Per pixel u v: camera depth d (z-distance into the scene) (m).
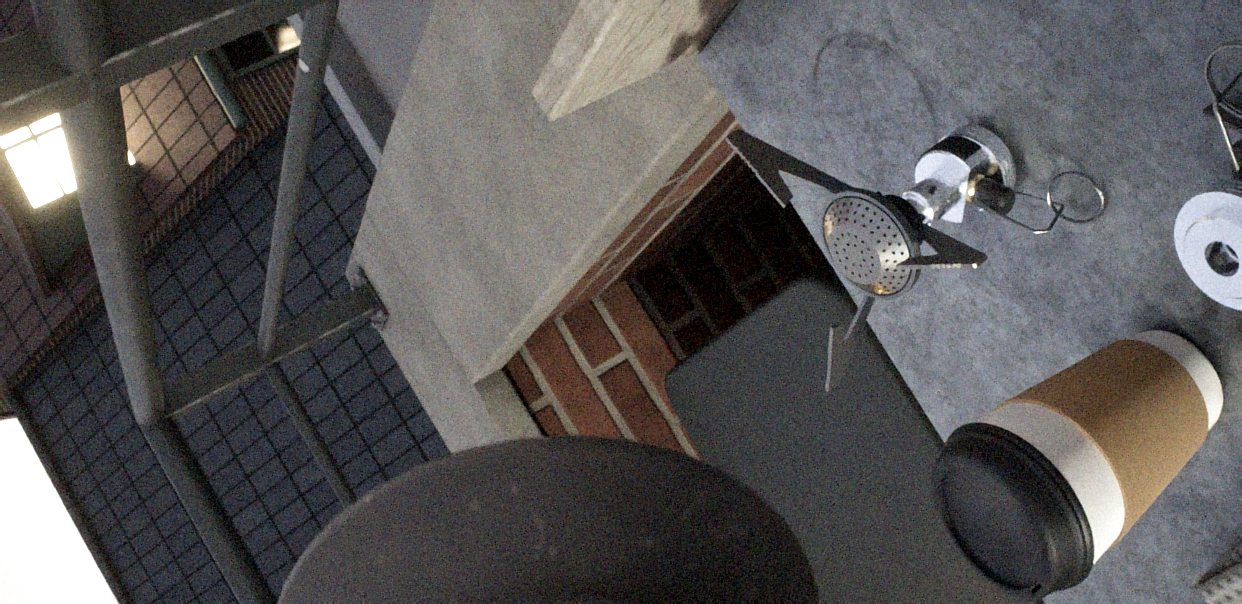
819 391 1.208
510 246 1.271
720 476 0.053
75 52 0.698
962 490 0.438
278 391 1.730
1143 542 0.532
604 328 1.713
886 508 1.204
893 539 1.219
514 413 1.616
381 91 3.788
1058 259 0.499
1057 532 0.404
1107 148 0.452
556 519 0.050
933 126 0.525
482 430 1.656
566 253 1.163
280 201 1.196
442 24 1.156
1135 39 0.420
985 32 0.476
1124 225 0.462
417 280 1.587
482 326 1.459
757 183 1.591
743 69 0.619
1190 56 0.404
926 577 1.200
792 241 1.839
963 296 0.560
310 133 1.051
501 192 1.225
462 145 1.252
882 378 1.108
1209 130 0.411
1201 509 0.494
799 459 1.303
